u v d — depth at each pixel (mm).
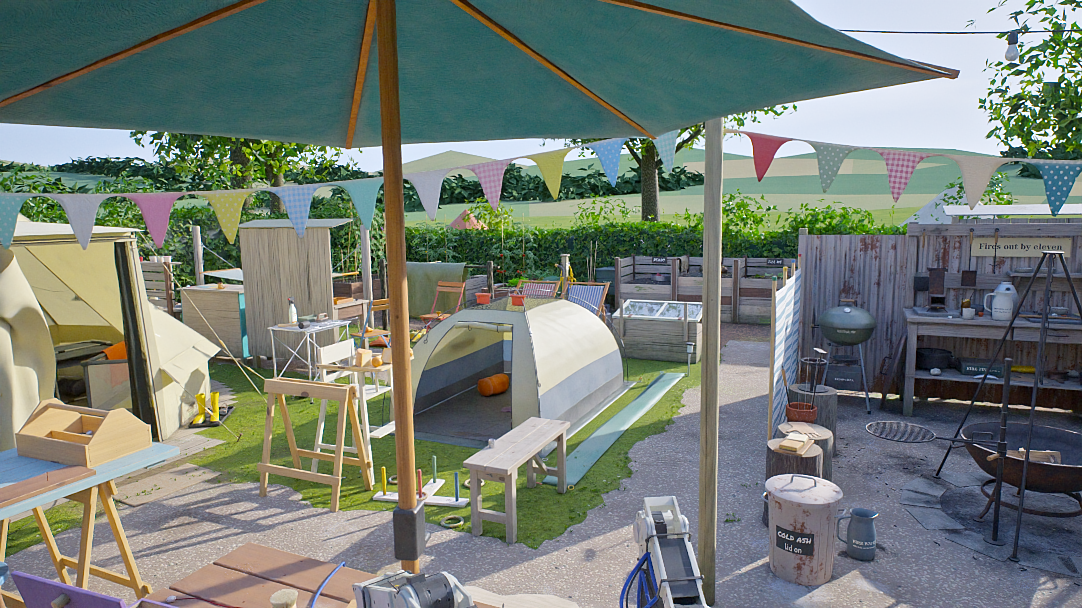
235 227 2521
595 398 6125
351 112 1943
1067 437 3931
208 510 4088
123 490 4391
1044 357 3687
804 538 3130
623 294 11060
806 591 3129
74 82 1433
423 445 5168
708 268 2831
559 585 3214
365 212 2603
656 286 10811
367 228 2611
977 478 4369
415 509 1387
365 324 7145
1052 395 5715
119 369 5451
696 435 5296
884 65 1157
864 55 1137
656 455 4882
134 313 5139
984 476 4399
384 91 1276
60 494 2540
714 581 3022
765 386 6701
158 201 2461
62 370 7560
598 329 6477
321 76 1686
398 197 1306
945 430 5315
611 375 6527
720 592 3133
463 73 1703
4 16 992
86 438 2936
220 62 1497
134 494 4325
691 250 11506
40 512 3043
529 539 3666
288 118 1854
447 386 6353
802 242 6391
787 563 3197
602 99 1815
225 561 2032
